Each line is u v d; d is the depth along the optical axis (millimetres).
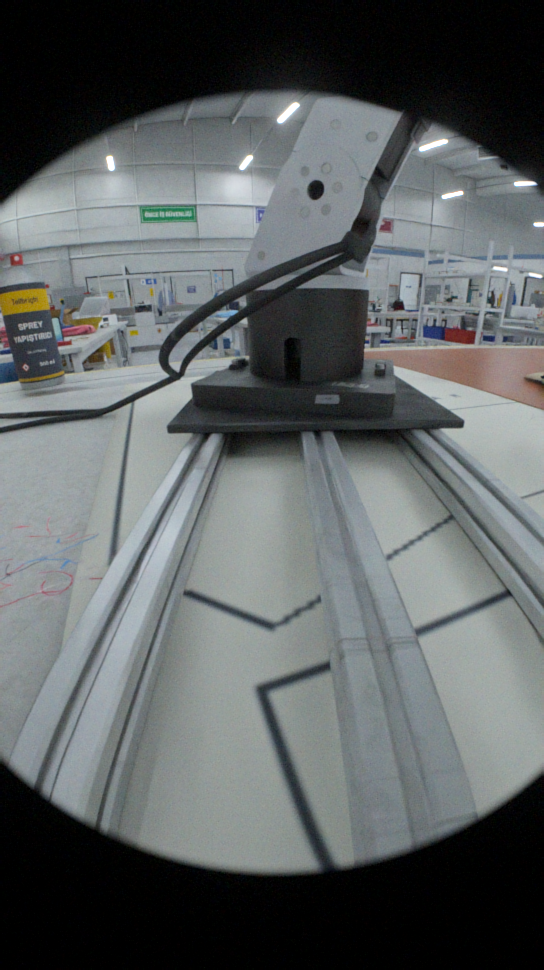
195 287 13277
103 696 68
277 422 208
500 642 99
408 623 84
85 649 78
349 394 212
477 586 120
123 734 71
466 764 69
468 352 688
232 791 68
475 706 82
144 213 11493
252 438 259
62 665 74
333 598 93
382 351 679
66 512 171
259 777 70
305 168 188
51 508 175
